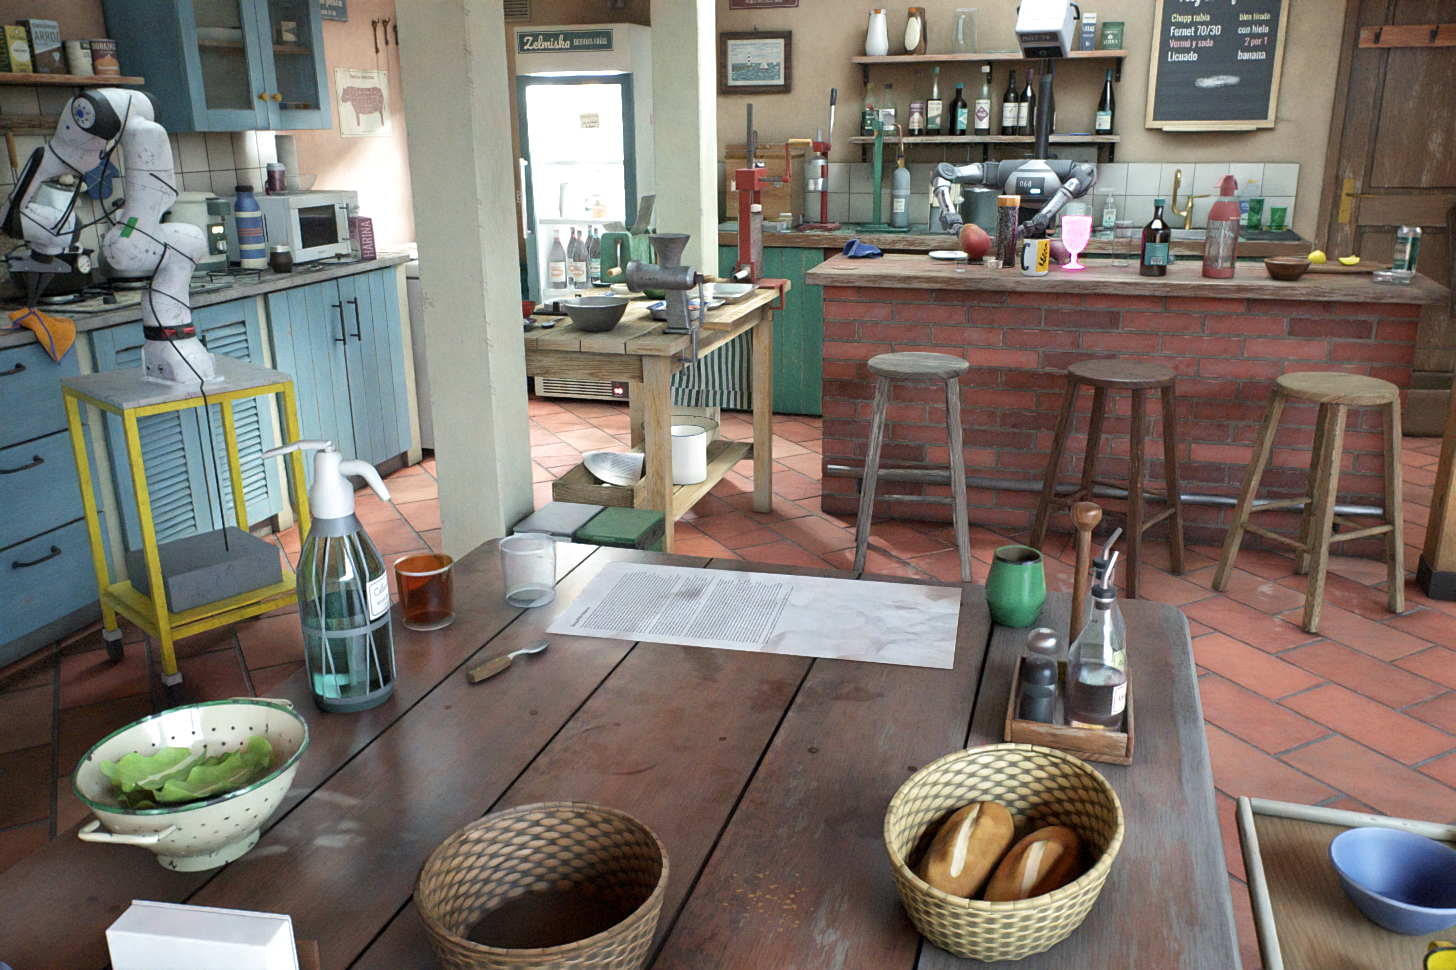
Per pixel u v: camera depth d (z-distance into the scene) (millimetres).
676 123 4371
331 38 5266
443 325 2970
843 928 1002
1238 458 3970
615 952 893
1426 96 5254
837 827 1144
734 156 5870
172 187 2913
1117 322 3960
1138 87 5547
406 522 4411
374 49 5579
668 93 4348
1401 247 3750
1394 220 5422
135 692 3111
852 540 4165
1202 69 5434
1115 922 1005
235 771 1125
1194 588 3714
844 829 1141
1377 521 3899
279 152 4811
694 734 1317
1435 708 2955
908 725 1333
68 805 2598
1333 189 5421
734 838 1128
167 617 2966
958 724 1334
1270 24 5303
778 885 1057
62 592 3371
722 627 1591
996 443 4197
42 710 3021
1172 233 5551
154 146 2853
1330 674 3138
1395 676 3123
